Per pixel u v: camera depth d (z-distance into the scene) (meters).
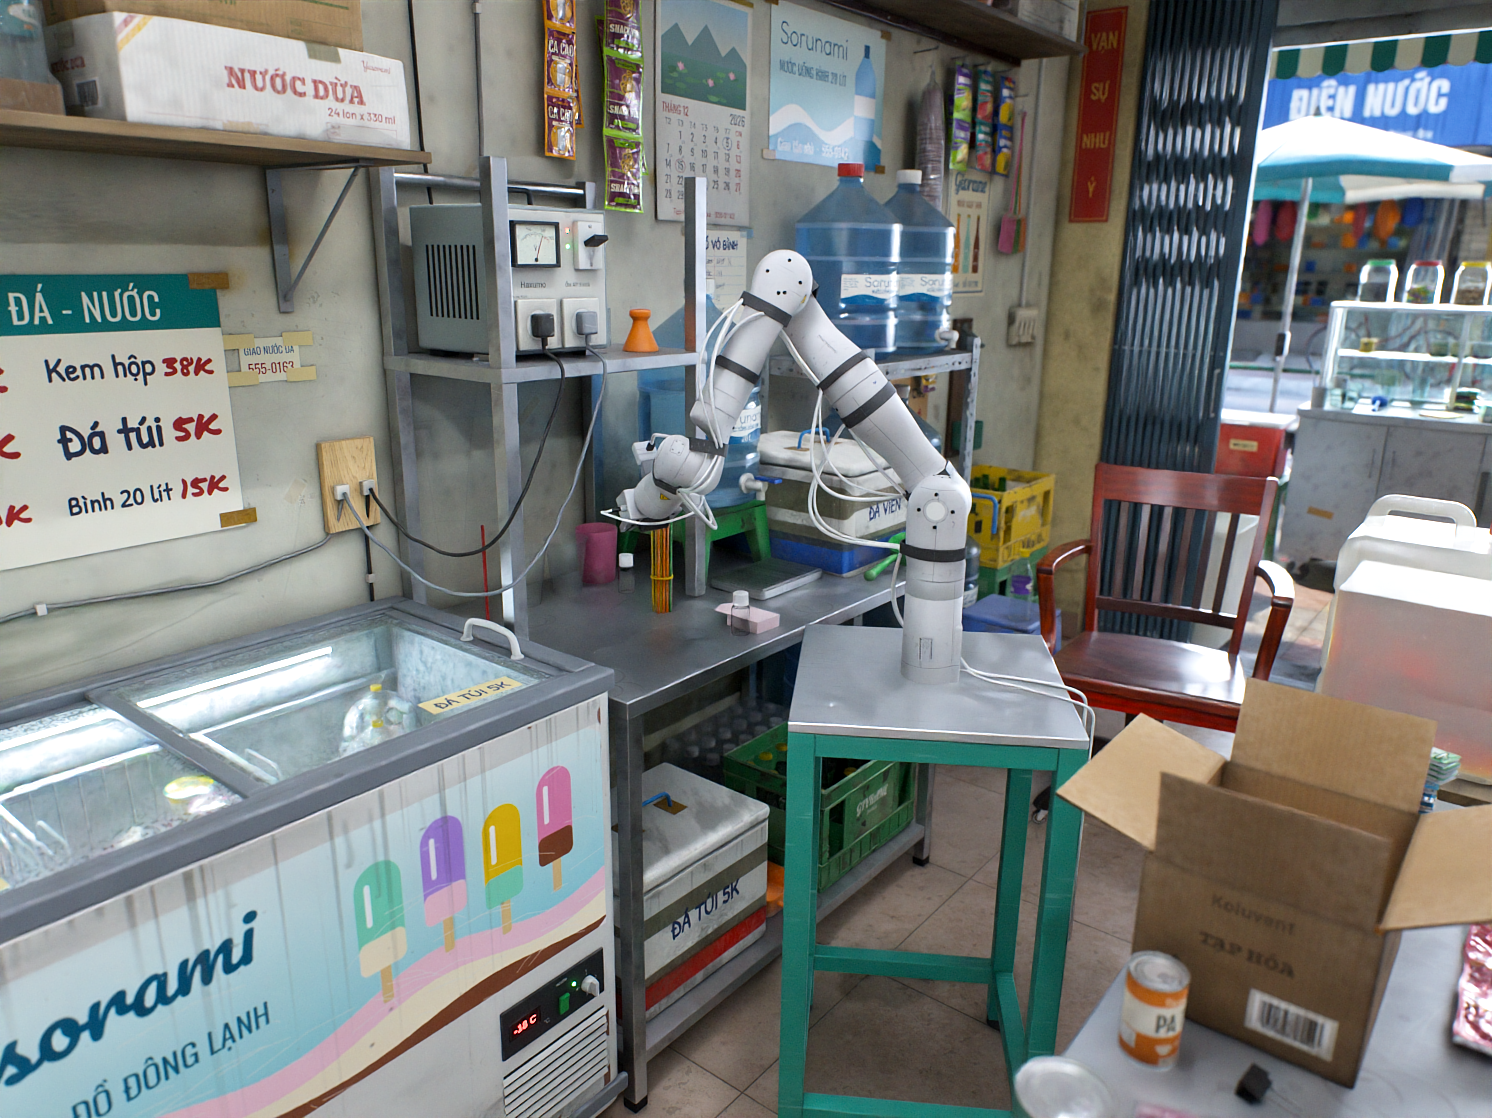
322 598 1.880
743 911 2.125
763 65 2.540
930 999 2.193
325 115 1.439
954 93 3.176
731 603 2.071
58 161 1.445
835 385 1.618
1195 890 1.010
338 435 1.847
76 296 1.488
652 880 1.880
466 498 2.087
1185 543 2.942
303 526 1.827
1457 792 1.547
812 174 2.769
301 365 1.770
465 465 2.071
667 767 2.277
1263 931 0.977
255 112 1.364
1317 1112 0.932
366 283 1.835
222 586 1.734
